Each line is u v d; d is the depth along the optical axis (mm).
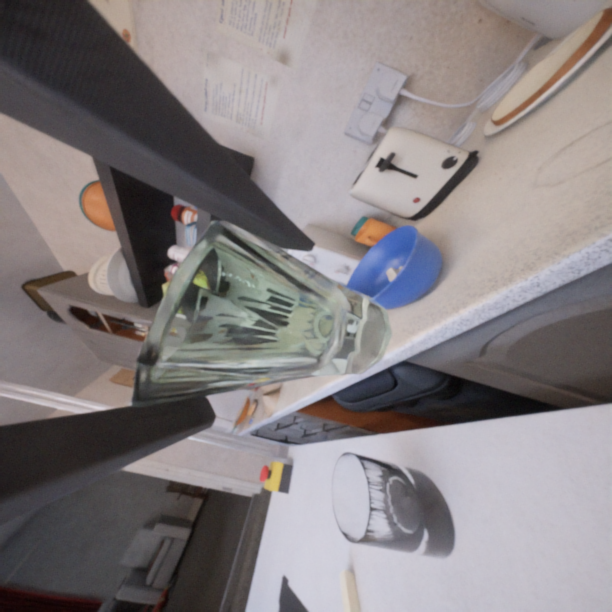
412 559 214
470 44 401
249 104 519
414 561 212
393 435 313
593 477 144
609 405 153
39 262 1047
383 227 488
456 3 372
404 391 489
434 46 410
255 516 1512
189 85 511
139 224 658
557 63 264
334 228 727
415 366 460
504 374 359
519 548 157
